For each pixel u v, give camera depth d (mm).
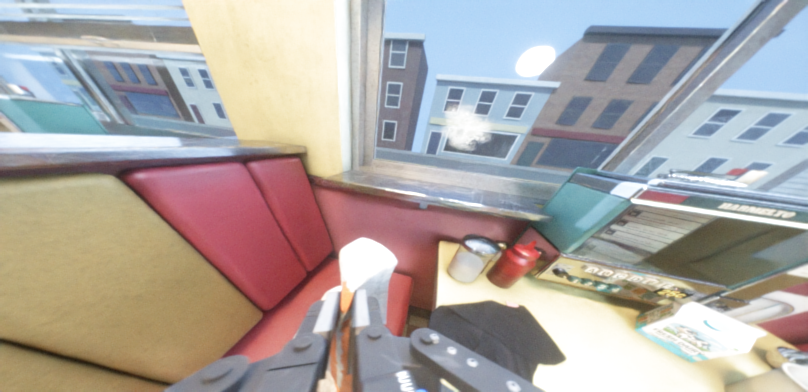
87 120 530
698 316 262
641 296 313
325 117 402
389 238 594
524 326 283
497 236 489
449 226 506
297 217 477
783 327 454
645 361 260
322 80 359
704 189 216
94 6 391
